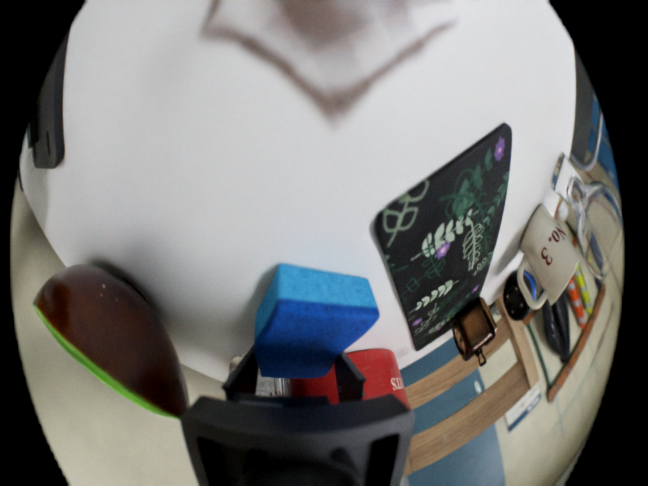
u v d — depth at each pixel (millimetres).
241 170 69
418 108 61
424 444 267
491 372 992
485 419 205
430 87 55
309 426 55
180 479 102
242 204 79
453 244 114
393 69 51
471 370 278
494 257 152
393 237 100
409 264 117
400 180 83
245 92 51
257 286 113
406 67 50
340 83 55
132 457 64
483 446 605
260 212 83
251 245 93
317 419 60
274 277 103
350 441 52
